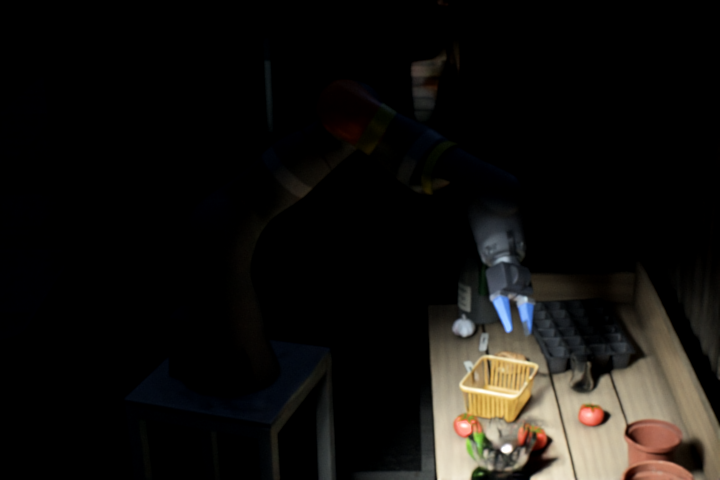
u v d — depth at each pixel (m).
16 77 9.781
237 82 6.417
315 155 2.733
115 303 4.269
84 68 3.968
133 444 2.891
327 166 2.758
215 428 2.792
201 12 3.892
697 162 2.987
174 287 4.239
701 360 2.955
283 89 6.304
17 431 4.430
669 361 2.834
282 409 2.796
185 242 2.788
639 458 2.413
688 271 3.102
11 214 6.666
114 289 4.250
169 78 3.973
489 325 3.195
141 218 4.152
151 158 4.073
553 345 3.005
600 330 3.030
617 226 4.153
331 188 4.090
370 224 4.130
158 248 4.188
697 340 3.038
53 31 3.927
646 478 2.307
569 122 3.979
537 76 3.928
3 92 9.310
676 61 3.193
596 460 2.553
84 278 4.240
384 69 6.253
